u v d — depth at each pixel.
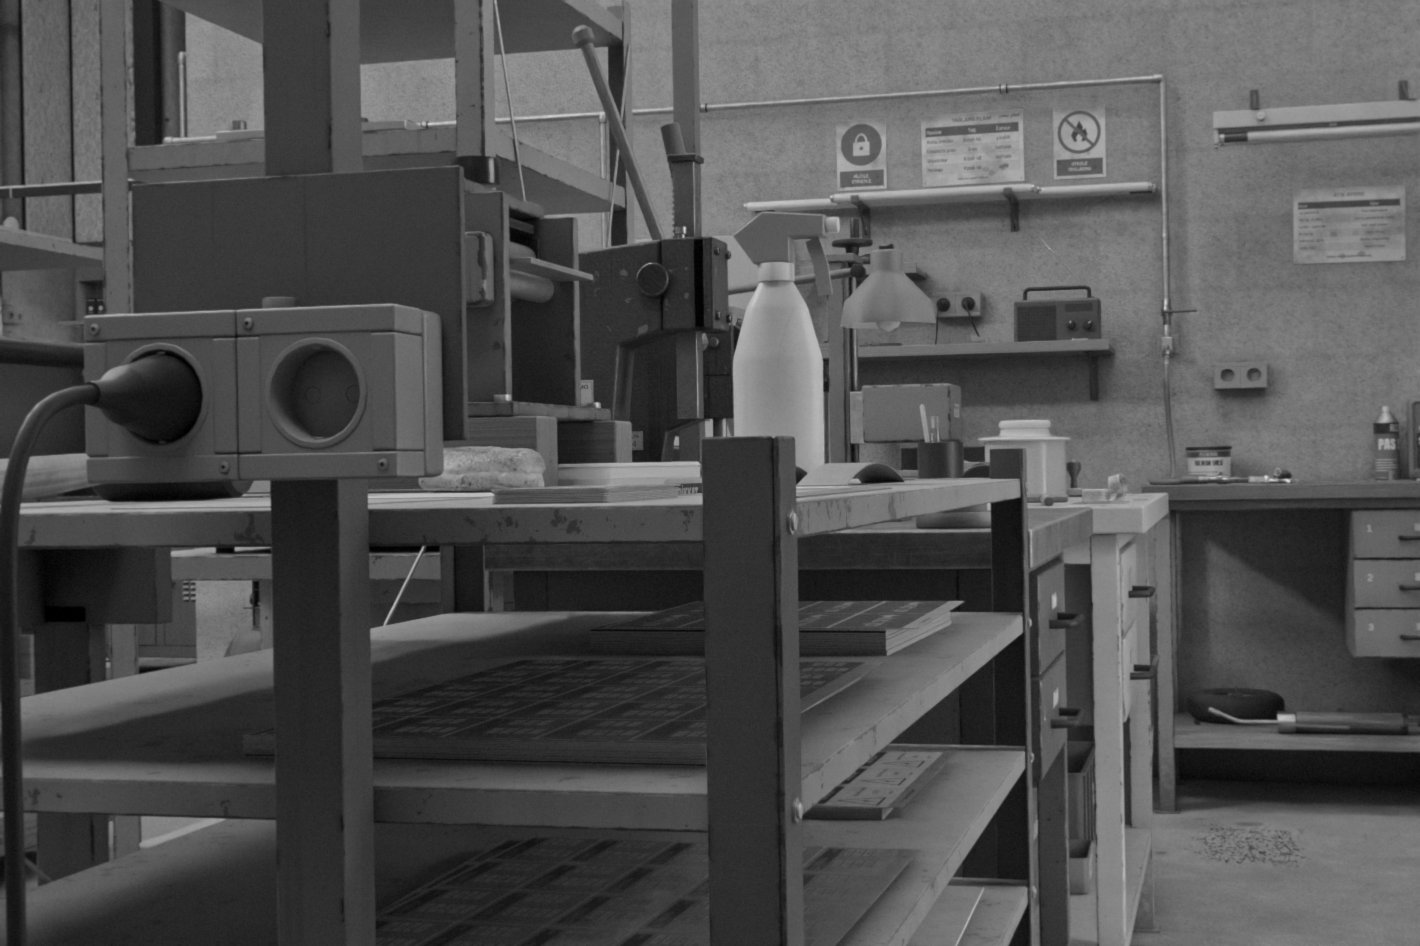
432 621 1.963
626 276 2.175
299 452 0.833
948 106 5.894
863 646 1.533
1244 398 5.686
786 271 1.921
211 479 0.843
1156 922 3.964
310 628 0.897
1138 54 5.756
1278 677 5.666
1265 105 5.669
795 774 0.907
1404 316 5.577
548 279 1.799
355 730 0.907
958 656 1.514
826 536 2.041
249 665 1.541
